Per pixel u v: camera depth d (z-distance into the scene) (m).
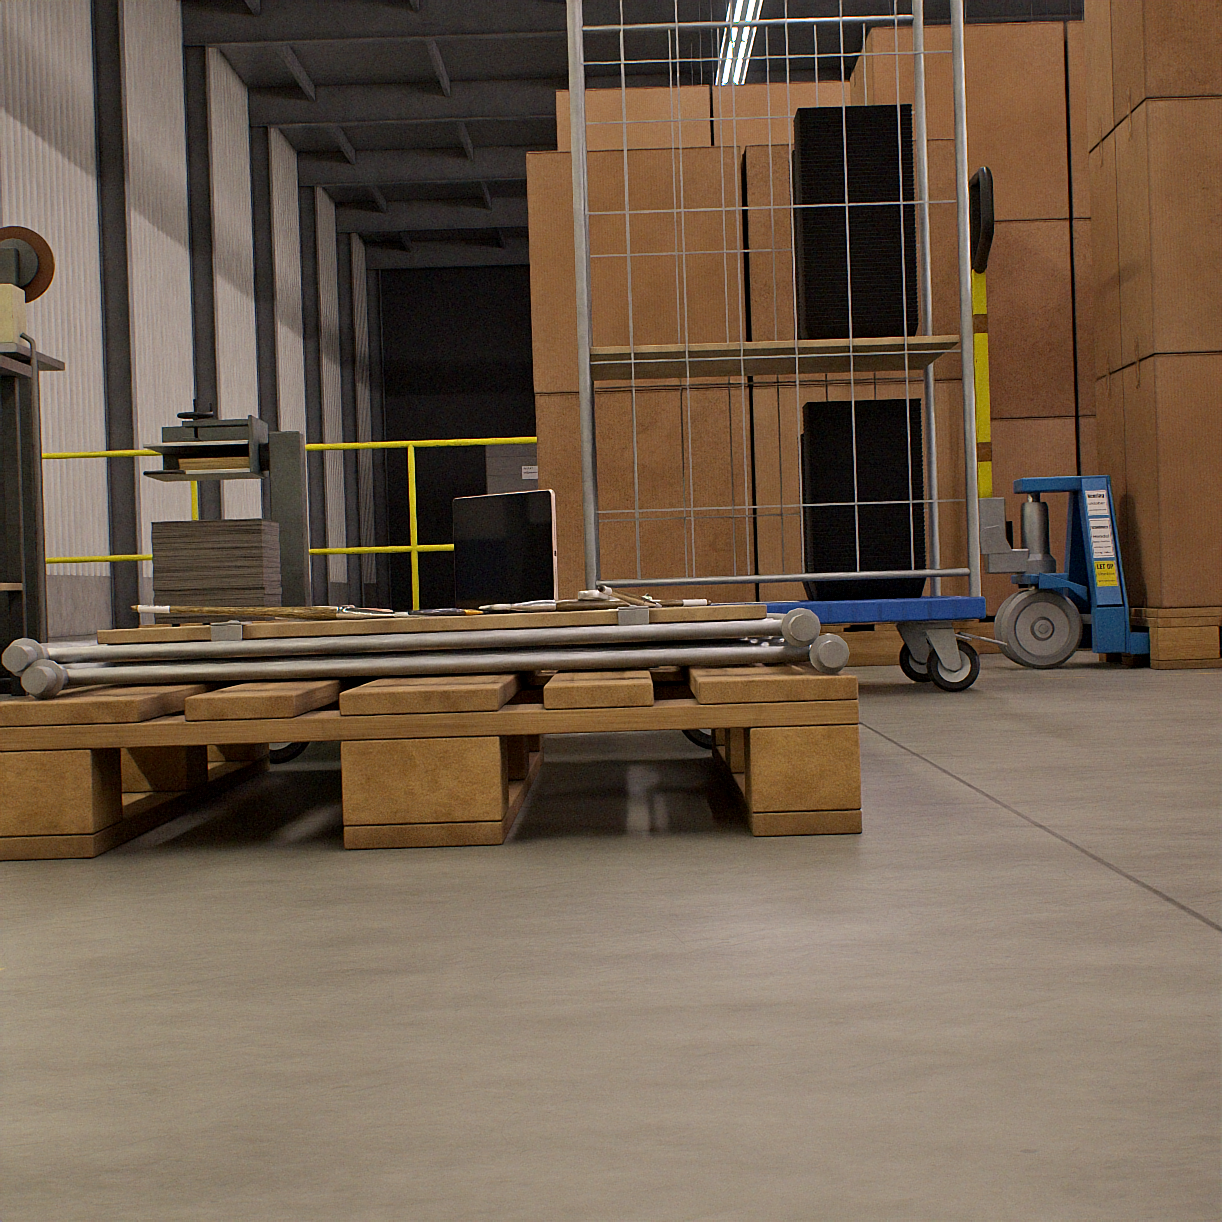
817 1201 0.996
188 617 11.999
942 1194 1.001
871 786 3.010
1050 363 8.175
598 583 5.402
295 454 13.286
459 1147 1.114
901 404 5.564
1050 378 8.175
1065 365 8.175
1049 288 8.172
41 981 1.652
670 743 3.974
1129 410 6.643
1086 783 2.953
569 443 7.338
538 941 1.764
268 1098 1.238
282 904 2.028
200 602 12.001
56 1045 1.408
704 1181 1.036
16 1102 1.249
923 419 7.329
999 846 2.291
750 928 1.796
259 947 1.780
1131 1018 1.383
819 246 5.563
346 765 2.446
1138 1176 1.020
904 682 6.070
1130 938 1.686
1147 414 6.420
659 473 7.336
